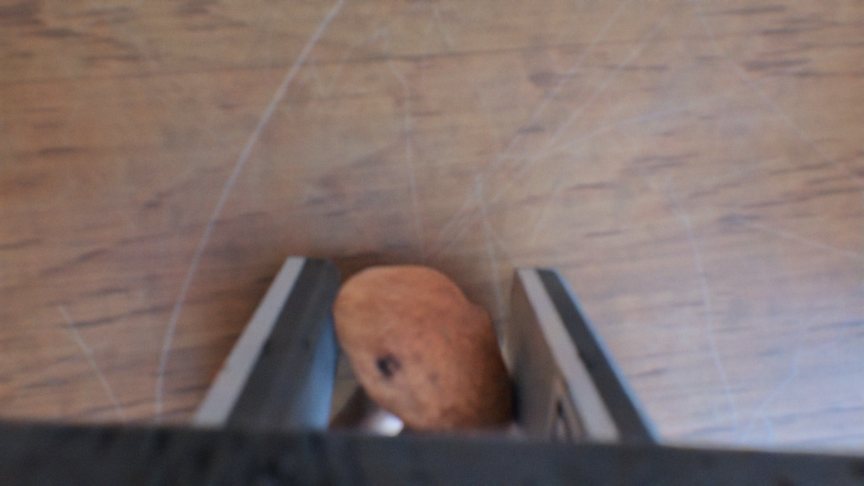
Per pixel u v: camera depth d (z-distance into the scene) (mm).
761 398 125
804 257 124
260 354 74
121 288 116
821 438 126
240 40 114
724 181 122
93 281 116
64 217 114
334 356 105
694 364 124
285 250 117
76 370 116
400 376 86
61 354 116
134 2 113
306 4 115
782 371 125
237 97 115
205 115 115
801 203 123
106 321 116
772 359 125
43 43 112
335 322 92
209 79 114
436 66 117
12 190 114
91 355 116
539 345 87
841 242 124
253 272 117
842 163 123
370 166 117
